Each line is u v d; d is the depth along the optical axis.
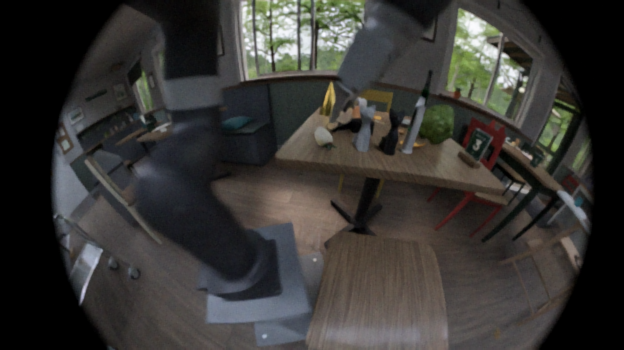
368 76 0.144
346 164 0.291
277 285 0.235
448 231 0.936
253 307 0.200
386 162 0.303
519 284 0.414
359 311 0.292
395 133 0.297
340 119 0.575
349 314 0.287
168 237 0.086
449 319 0.459
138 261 0.567
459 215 1.056
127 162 0.970
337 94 0.187
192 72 0.106
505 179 1.339
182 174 0.087
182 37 0.070
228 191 1.273
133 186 0.058
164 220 0.075
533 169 0.405
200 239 0.108
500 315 0.335
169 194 0.075
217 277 0.177
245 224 0.996
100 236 0.523
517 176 0.872
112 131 1.228
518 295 0.359
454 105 1.079
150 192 0.064
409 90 1.140
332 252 0.428
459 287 0.589
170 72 0.092
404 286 0.332
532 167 0.431
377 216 1.087
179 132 0.115
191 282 0.604
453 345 0.336
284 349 0.430
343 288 0.342
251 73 11.550
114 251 0.514
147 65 1.095
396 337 0.227
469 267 0.673
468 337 0.335
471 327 0.373
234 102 1.503
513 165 0.581
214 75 0.129
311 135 0.415
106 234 0.581
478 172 0.296
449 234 0.913
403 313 0.274
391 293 0.321
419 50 0.869
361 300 0.314
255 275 0.190
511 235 0.774
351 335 0.245
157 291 0.477
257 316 0.189
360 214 0.871
